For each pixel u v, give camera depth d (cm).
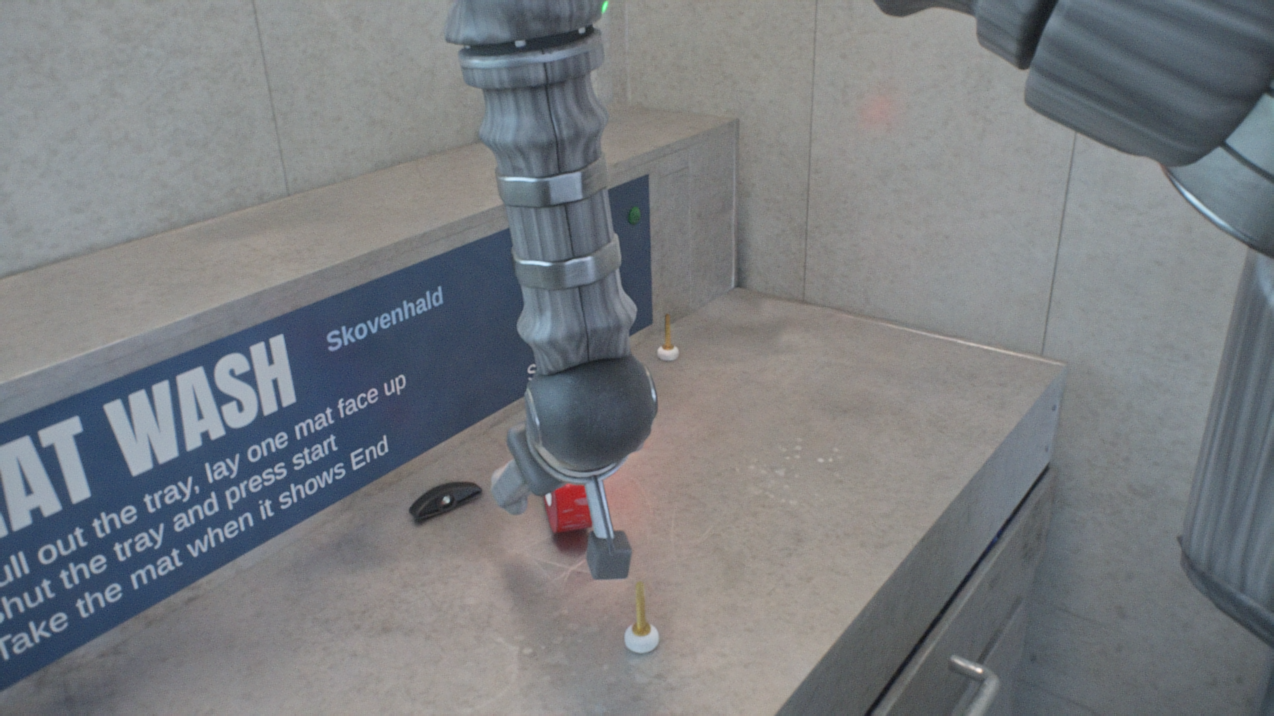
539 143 47.6
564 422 54.2
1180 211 102.9
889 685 87.9
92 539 70.7
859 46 117.0
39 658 69.7
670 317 123.2
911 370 110.2
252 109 98.1
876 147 120.1
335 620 75.8
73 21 83.6
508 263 97.9
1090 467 118.3
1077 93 31.0
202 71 93.3
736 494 89.3
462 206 94.8
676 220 119.3
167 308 73.9
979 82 110.3
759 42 124.5
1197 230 102.5
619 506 88.2
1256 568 46.1
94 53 85.5
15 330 71.1
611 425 54.2
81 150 86.5
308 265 81.3
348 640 73.7
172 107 91.8
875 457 94.1
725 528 84.7
